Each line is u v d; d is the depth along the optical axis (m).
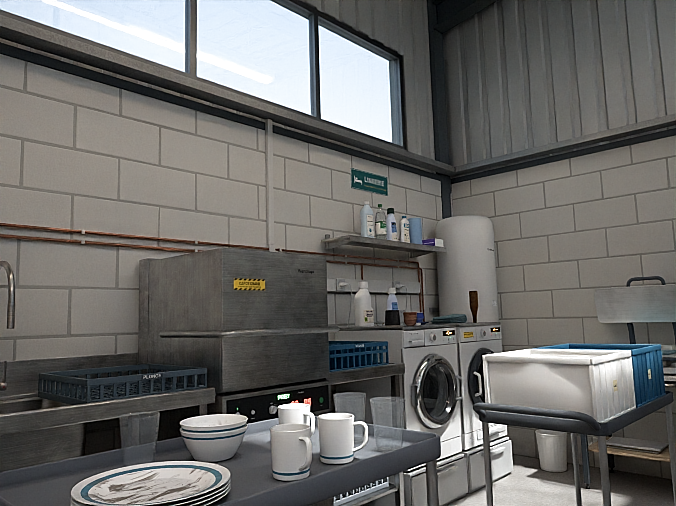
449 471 3.387
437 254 4.684
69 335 2.556
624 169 4.117
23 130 2.502
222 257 2.310
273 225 3.484
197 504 0.811
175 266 2.565
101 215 2.721
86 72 2.736
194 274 2.446
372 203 4.282
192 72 3.278
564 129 4.502
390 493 3.259
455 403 3.524
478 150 5.042
